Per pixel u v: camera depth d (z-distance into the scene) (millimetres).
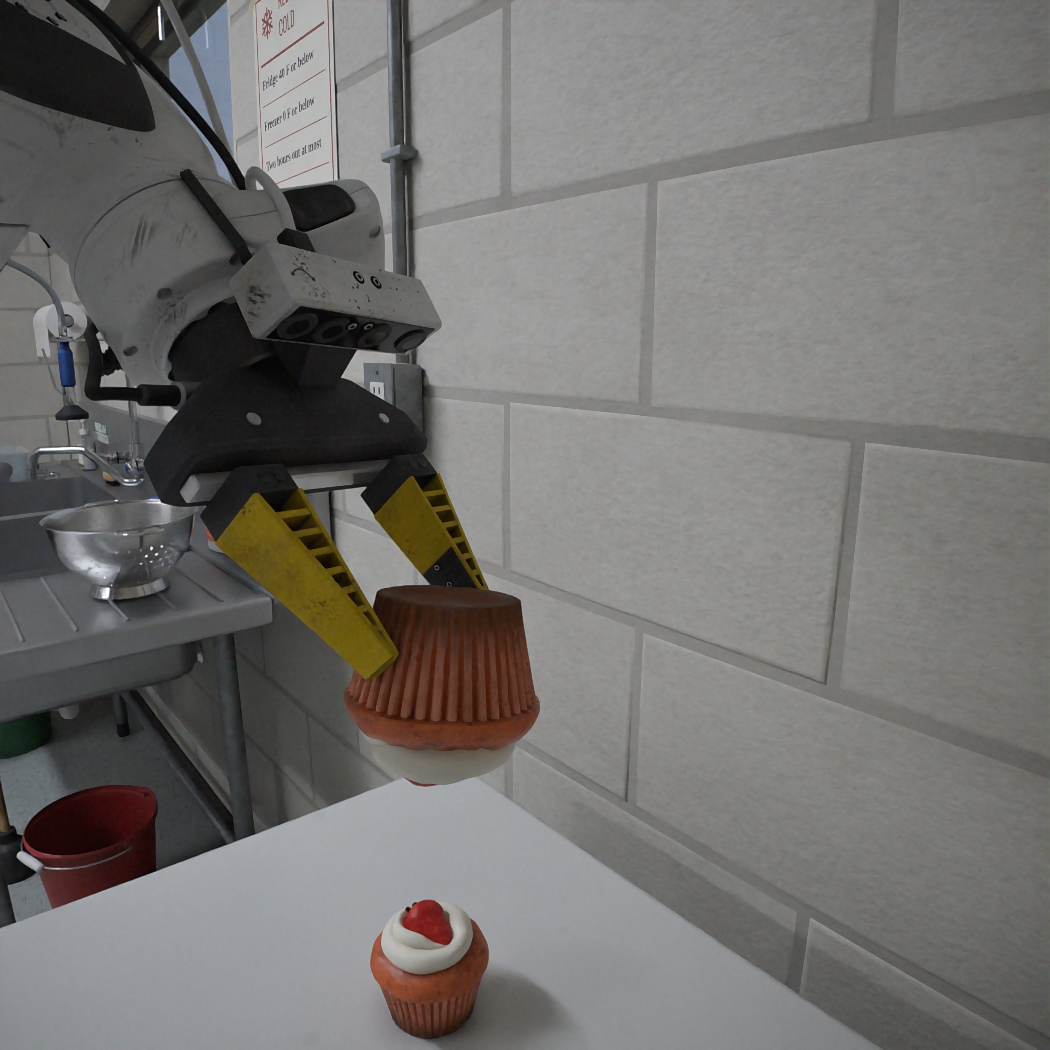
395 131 919
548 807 914
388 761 283
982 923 532
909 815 565
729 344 628
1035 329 456
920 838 561
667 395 685
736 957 542
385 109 962
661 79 638
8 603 1201
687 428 673
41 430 2978
